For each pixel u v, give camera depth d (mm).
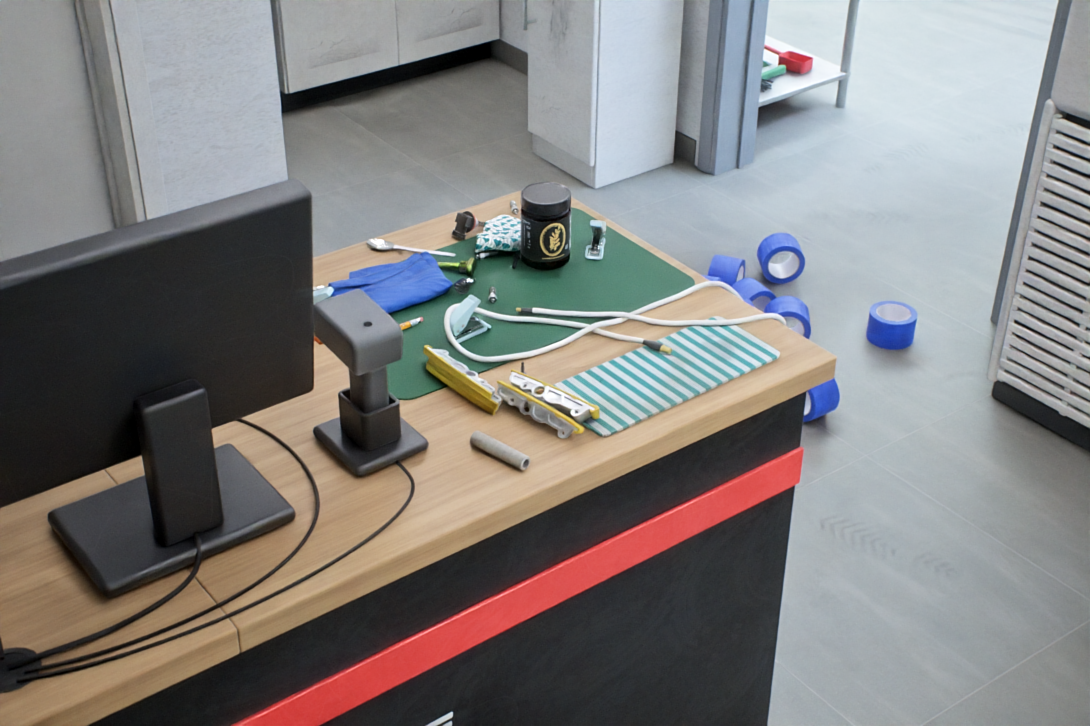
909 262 4050
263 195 1514
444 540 1670
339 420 1813
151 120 3257
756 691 2303
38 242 3365
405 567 1651
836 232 4190
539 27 4336
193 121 3328
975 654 2824
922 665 2798
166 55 3222
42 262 1399
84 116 3296
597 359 1960
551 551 1850
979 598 2950
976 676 2777
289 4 4613
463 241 2218
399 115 4833
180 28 3213
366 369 1700
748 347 1978
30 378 1451
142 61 3185
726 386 1910
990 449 3353
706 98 4386
